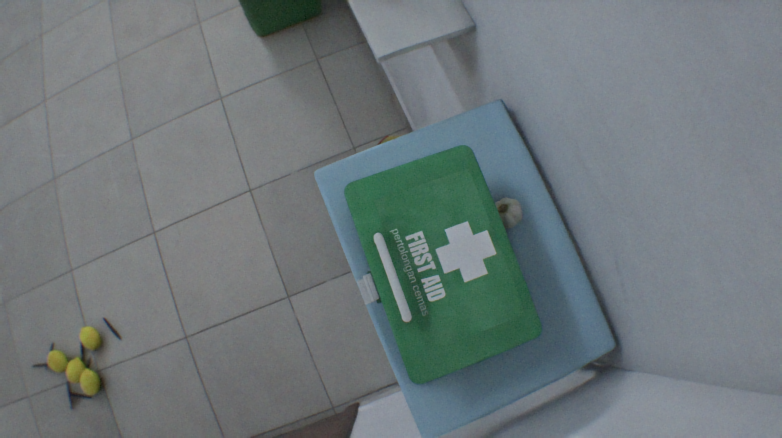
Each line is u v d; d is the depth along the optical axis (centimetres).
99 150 163.4
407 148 71.2
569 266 67.4
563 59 53.8
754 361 37.2
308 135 165.0
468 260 57.2
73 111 167.3
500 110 72.9
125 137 164.6
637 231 52.4
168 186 160.4
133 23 176.6
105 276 152.6
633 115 45.0
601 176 56.2
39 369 143.8
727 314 40.0
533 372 63.9
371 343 149.4
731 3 27.0
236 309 151.1
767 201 30.8
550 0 50.6
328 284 153.5
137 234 156.3
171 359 146.8
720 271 39.4
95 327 148.4
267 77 170.2
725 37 29.1
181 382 145.1
